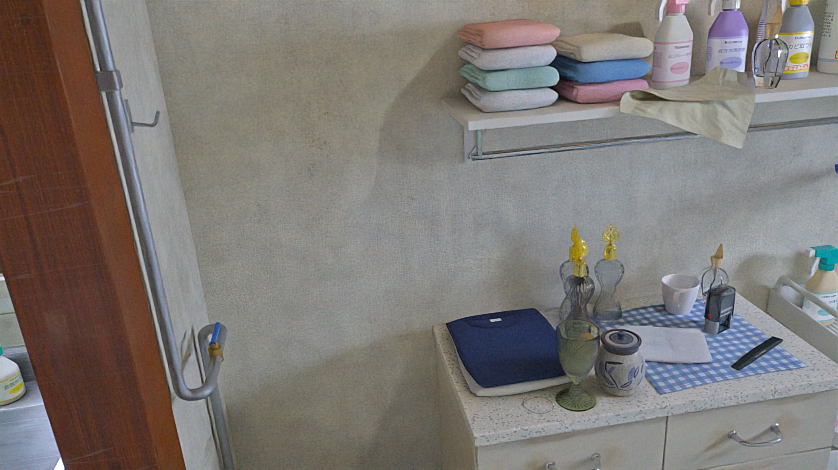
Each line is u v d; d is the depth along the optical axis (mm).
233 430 1677
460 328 1552
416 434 1774
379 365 1682
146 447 1006
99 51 934
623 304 1701
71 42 853
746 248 1742
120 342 940
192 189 1450
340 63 1409
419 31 1413
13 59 794
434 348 1691
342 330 1630
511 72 1256
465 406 1338
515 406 1329
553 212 1613
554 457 1318
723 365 1416
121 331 935
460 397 1368
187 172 1436
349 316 1620
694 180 1647
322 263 1560
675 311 1623
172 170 1370
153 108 1272
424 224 1569
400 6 1390
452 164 1529
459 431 1457
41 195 853
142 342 1006
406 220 1558
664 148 1603
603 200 1624
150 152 1212
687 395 1328
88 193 862
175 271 1296
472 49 1345
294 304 1585
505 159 1546
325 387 1678
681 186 1647
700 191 1660
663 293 1631
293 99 1419
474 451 1303
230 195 1468
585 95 1292
